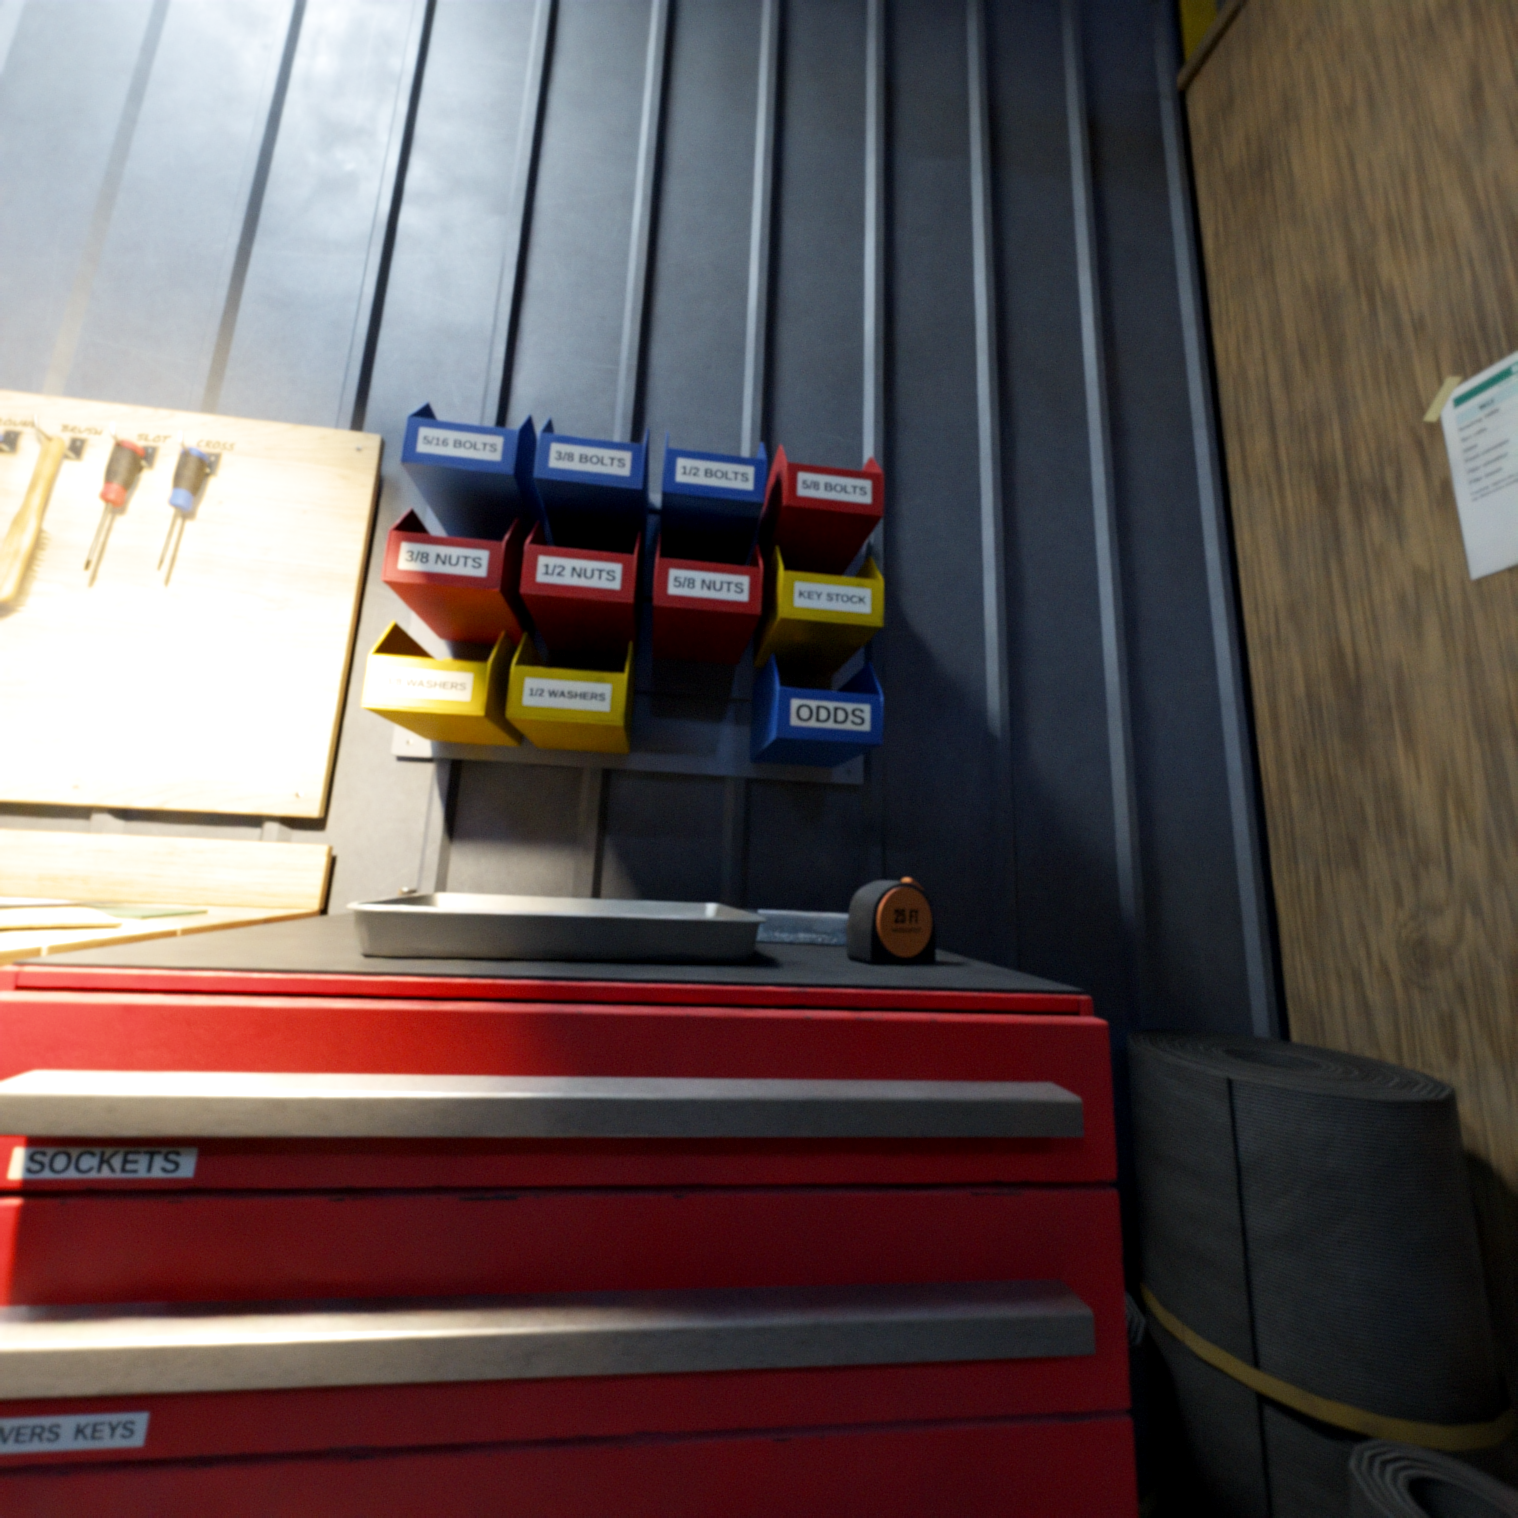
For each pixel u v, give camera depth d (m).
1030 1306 0.417
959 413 1.260
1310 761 1.090
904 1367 0.426
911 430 1.239
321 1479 0.378
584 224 1.233
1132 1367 0.750
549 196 1.235
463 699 0.783
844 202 1.320
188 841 0.921
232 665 0.970
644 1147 0.431
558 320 1.189
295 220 1.160
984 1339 0.404
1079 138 1.413
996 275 1.333
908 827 1.094
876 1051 0.461
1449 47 0.958
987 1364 0.433
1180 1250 0.794
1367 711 1.007
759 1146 0.440
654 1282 0.417
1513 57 0.881
